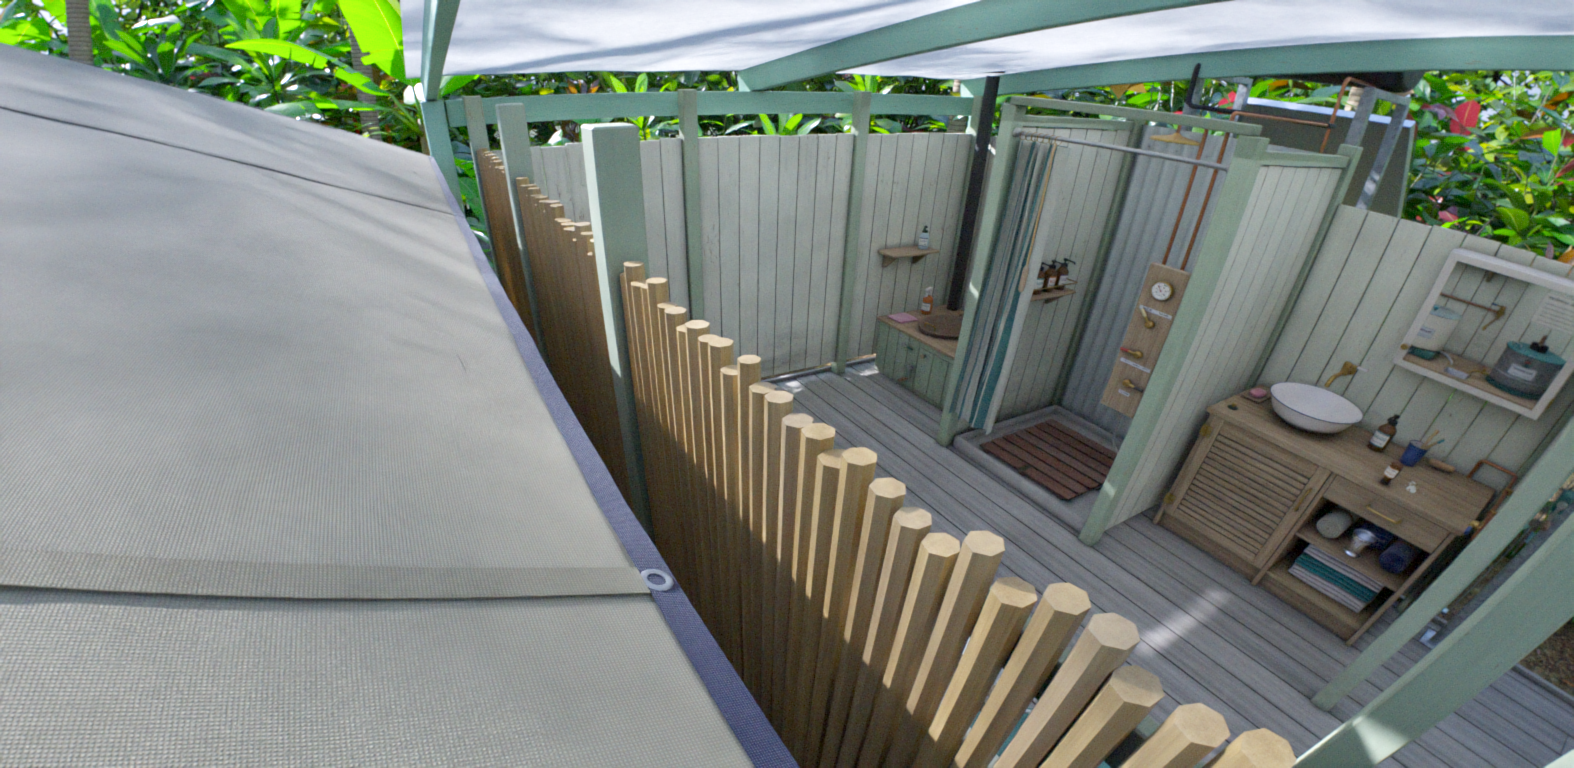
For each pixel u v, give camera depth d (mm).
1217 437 2534
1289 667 2128
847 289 3938
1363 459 2164
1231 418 2446
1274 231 2115
